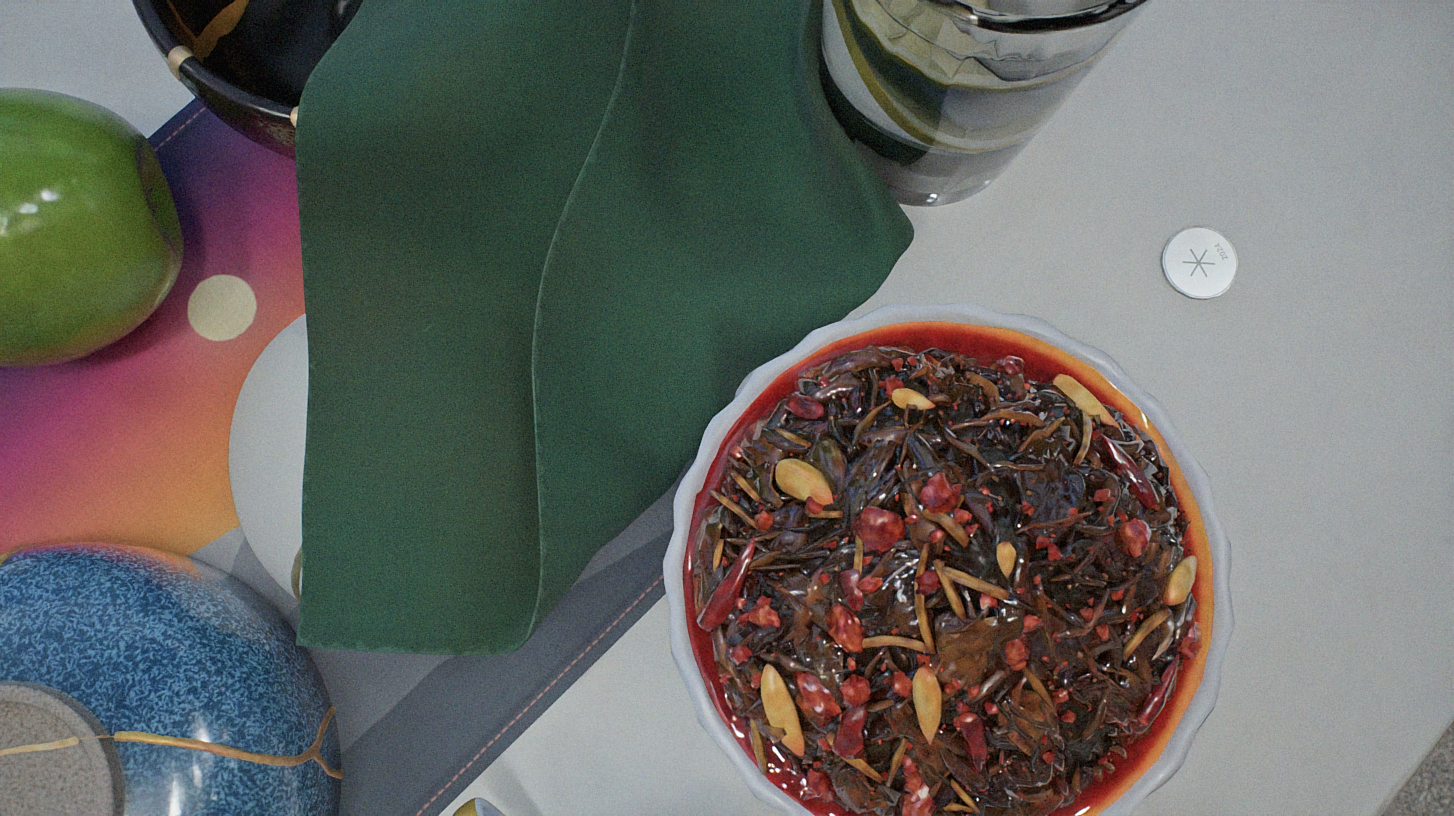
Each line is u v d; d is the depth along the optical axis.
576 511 0.396
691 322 0.410
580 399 0.403
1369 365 0.446
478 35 0.375
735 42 0.458
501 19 0.377
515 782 0.418
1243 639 0.430
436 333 0.404
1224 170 0.457
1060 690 0.338
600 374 0.407
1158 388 0.444
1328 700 0.427
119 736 0.357
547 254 0.411
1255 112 0.461
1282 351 0.446
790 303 0.416
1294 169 0.458
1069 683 0.339
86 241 0.376
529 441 0.404
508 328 0.415
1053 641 0.331
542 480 0.389
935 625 0.331
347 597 0.393
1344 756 0.424
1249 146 0.459
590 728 0.421
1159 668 0.363
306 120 0.371
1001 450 0.345
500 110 0.380
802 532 0.349
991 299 0.448
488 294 0.413
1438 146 0.460
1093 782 0.362
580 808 0.417
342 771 0.413
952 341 0.384
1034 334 0.384
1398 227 0.455
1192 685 0.368
